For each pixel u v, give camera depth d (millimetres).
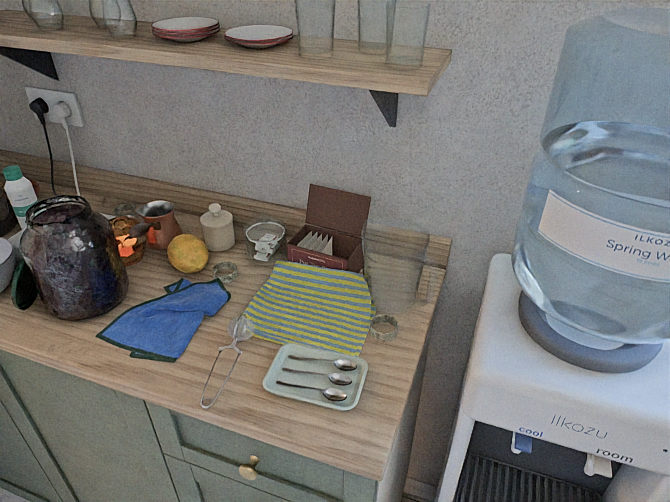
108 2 977
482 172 902
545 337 701
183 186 1167
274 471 814
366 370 774
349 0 819
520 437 740
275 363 785
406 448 1176
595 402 640
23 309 877
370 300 890
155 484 1005
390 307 915
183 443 871
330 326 867
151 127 1114
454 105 854
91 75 1092
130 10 970
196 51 776
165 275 987
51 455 1142
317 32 867
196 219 1161
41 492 1341
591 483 892
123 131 1149
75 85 1124
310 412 726
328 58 748
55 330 857
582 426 659
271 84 952
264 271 1000
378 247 1044
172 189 1160
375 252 1054
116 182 1213
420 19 797
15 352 843
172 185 1171
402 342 843
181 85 1025
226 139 1060
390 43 834
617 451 662
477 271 1023
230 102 1006
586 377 669
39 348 822
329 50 788
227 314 896
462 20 777
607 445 662
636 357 669
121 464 1028
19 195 1049
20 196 1051
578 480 899
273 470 813
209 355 814
